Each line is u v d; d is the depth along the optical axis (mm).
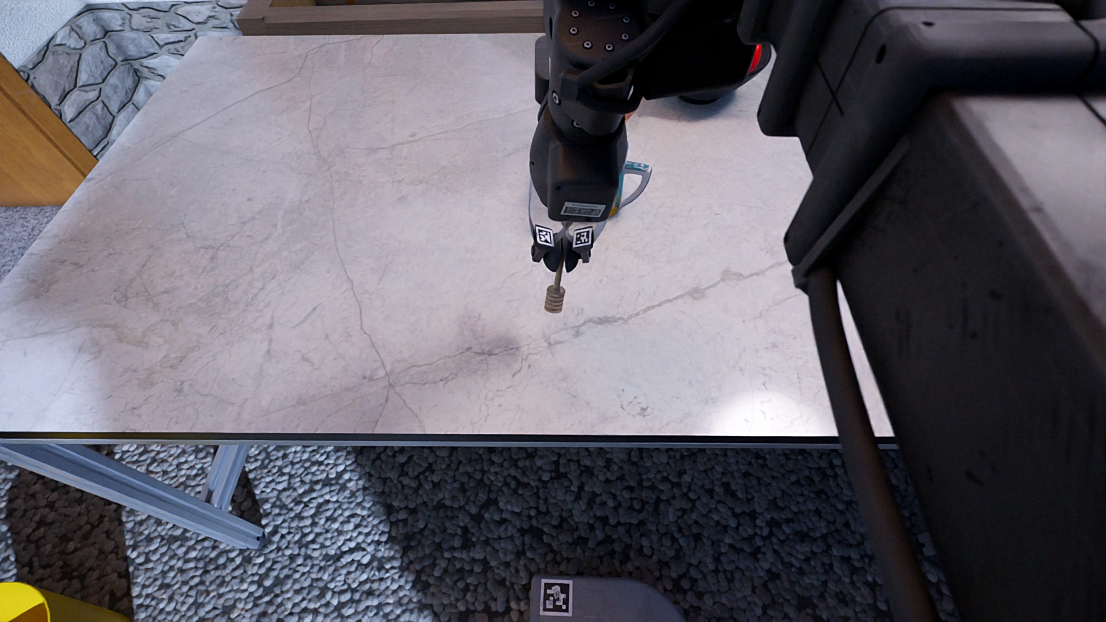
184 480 1265
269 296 654
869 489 95
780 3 169
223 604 1109
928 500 88
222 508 1035
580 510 1210
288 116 877
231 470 1061
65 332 627
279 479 1263
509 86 918
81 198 766
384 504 1225
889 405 99
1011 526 71
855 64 118
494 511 1211
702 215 725
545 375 582
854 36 119
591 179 298
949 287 84
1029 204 73
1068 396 64
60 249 706
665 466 1267
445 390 573
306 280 668
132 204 756
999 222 75
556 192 308
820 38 135
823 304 118
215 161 810
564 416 553
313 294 654
